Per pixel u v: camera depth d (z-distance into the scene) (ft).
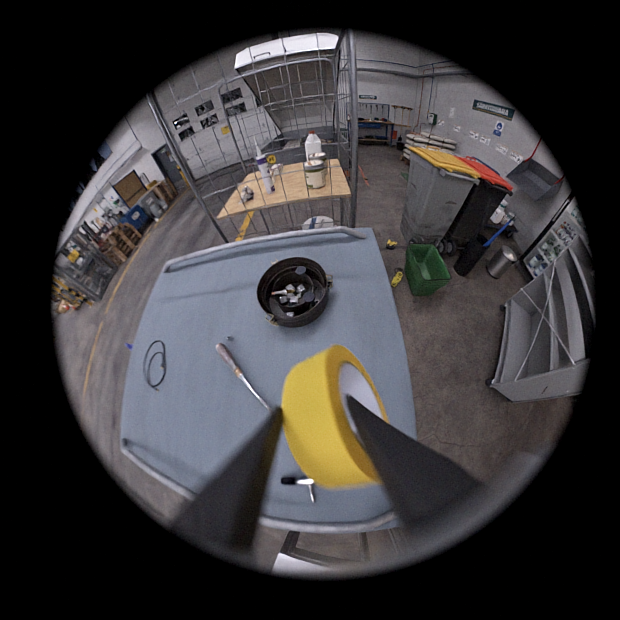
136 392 1.323
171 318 1.826
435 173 3.107
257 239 2.056
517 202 4.934
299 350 1.507
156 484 2.227
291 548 0.644
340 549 1.640
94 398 3.484
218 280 2.030
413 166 3.925
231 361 1.413
